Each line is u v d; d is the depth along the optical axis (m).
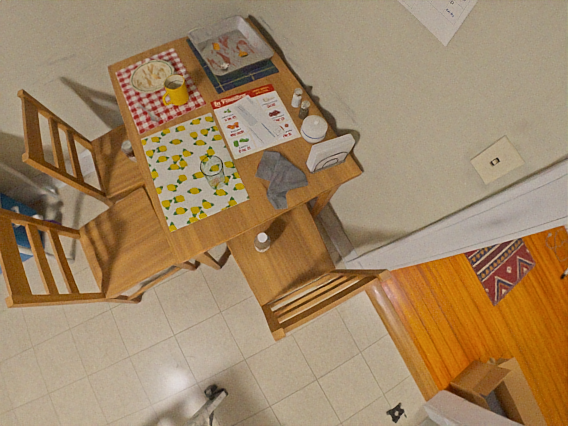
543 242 1.792
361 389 1.412
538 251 1.764
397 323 1.536
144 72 1.046
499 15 0.363
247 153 0.968
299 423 1.335
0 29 0.721
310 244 1.192
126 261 1.105
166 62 1.055
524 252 1.745
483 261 1.697
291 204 0.921
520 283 1.674
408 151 0.756
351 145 0.883
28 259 1.471
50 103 1.114
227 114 1.012
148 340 1.409
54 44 0.898
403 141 0.756
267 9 1.076
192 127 0.982
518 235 0.503
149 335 1.418
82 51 0.997
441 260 1.683
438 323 1.555
